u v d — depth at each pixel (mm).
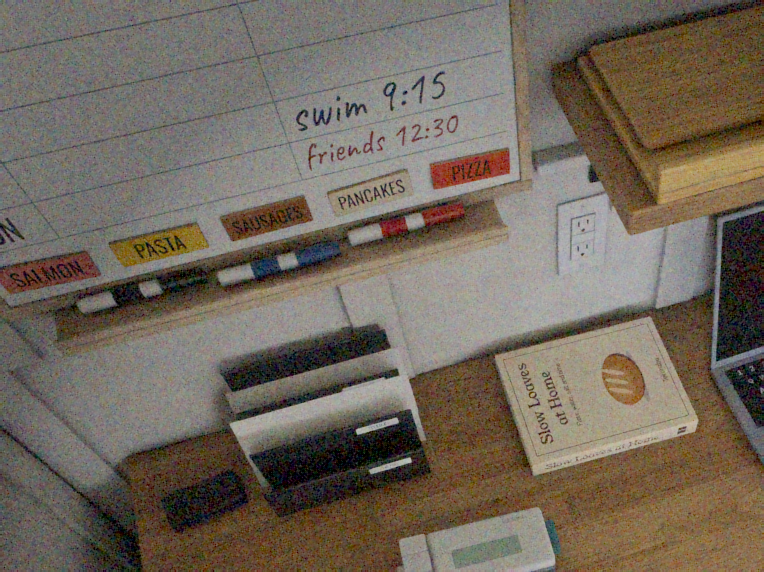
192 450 1063
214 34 636
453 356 1112
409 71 718
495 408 1093
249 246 823
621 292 1116
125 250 771
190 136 701
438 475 1047
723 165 675
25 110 637
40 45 601
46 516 987
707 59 740
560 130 845
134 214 748
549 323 1122
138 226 760
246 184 760
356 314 965
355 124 745
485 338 1102
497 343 1121
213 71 660
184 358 943
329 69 692
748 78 728
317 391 971
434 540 942
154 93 660
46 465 1024
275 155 745
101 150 685
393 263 835
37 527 956
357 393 991
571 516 1021
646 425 1046
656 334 1112
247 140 723
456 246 843
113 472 1066
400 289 966
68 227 737
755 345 1100
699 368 1123
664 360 1092
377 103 734
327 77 697
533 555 934
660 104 713
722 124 703
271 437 992
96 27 604
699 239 1061
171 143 701
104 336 788
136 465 1053
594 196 937
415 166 808
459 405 1095
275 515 1021
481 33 710
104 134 675
